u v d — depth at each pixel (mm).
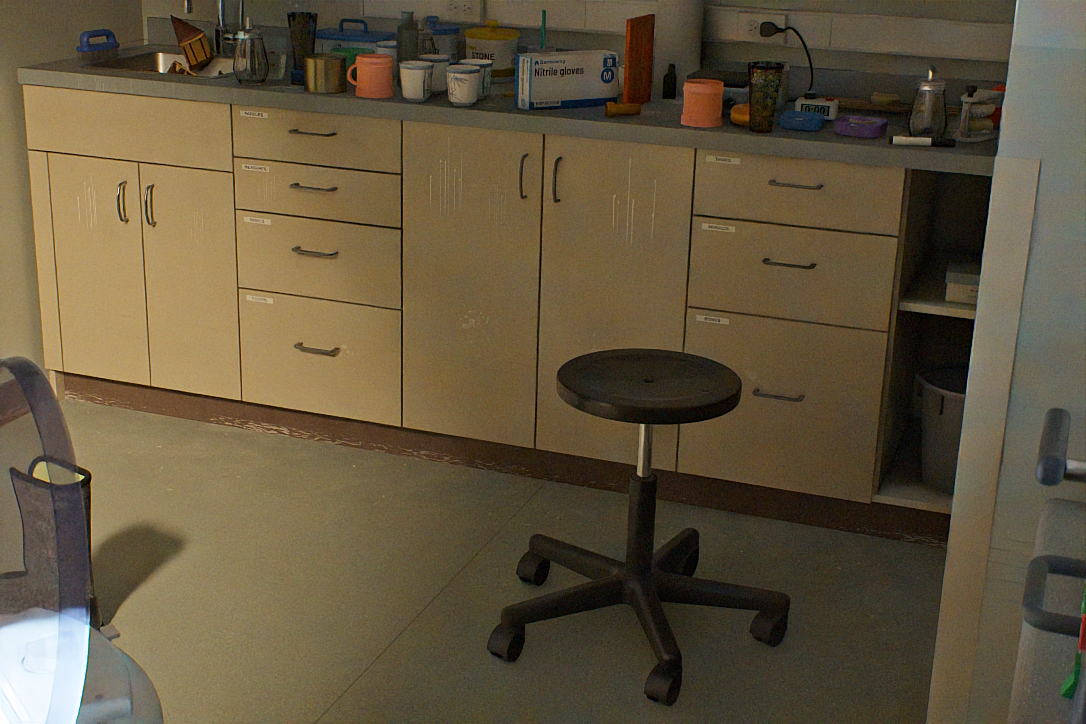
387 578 3259
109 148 3875
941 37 3637
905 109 3559
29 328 4108
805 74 3781
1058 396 1456
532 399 3670
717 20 3806
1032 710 1112
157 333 3989
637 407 2768
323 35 4015
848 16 3699
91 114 3864
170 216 3872
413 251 3665
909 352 3705
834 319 3359
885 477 3561
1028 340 1451
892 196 3239
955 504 1520
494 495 3687
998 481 1500
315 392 3875
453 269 3642
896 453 3705
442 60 3656
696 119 3367
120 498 3608
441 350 3716
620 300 3519
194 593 3170
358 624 3066
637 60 3572
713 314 3451
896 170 3221
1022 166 1406
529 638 3032
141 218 3908
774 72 3266
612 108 3433
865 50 3708
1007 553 1518
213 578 3236
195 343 3957
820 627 3111
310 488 3695
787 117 3358
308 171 3700
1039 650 1196
